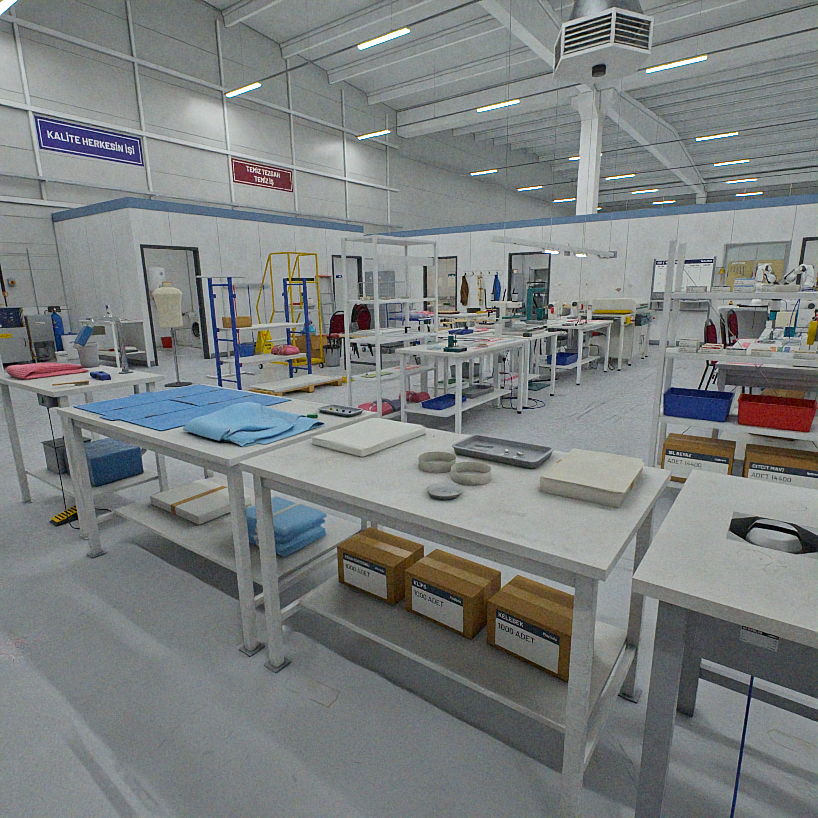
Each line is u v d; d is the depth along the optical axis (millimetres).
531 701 1465
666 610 1035
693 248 10898
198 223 9914
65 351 10398
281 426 2070
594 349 9065
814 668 1092
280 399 2676
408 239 4868
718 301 10824
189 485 2983
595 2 5371
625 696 1755
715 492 1428
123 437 2290
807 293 2688
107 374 3019
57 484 3168
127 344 9840
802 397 4117
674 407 3213
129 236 9038
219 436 1940
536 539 1181
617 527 1233
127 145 11601
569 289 12575
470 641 1716
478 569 1850
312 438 1911
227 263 10525
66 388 2772
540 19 11653
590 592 1113
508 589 1725
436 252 5268
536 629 1564
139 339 9540
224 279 10516
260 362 7041
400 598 1940
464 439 1850
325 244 12619
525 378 5772
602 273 12058
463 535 1246
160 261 12528
